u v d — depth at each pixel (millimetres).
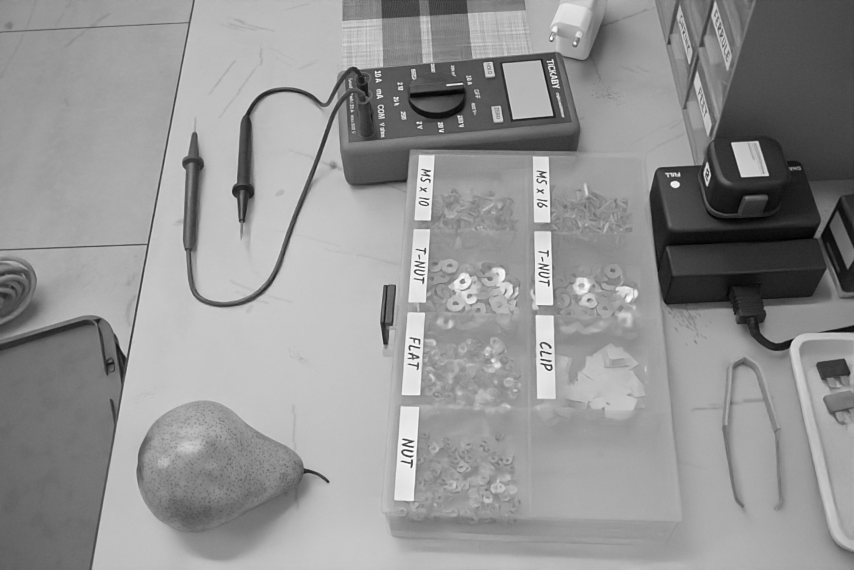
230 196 722
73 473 1097
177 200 721
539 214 644
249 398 623
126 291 1631
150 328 656
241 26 833
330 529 570
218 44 820
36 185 1777
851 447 586
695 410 607
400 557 559
